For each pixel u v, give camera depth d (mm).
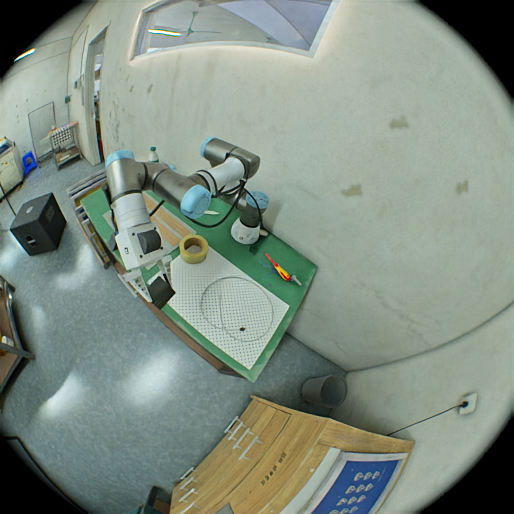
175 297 537
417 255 482
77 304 960
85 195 1111
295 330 1293
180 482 428
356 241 626
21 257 818
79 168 1863
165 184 289
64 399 480
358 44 176
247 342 518
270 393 1055
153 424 697
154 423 705
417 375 585
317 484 183
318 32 208
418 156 313
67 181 1629
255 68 393
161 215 718
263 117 524
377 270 632
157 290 295
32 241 811
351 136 414
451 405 220
